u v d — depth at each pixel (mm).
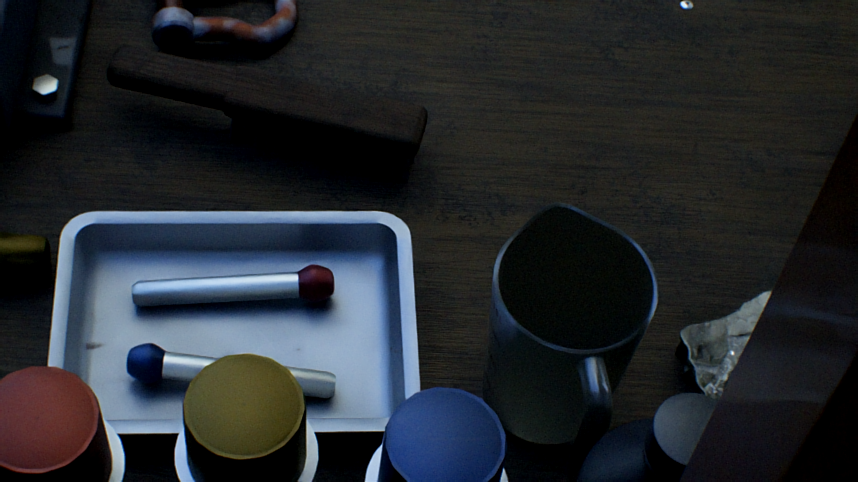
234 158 976
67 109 976
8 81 943
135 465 848
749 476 385
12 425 634
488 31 1053
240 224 911
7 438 631
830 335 327
